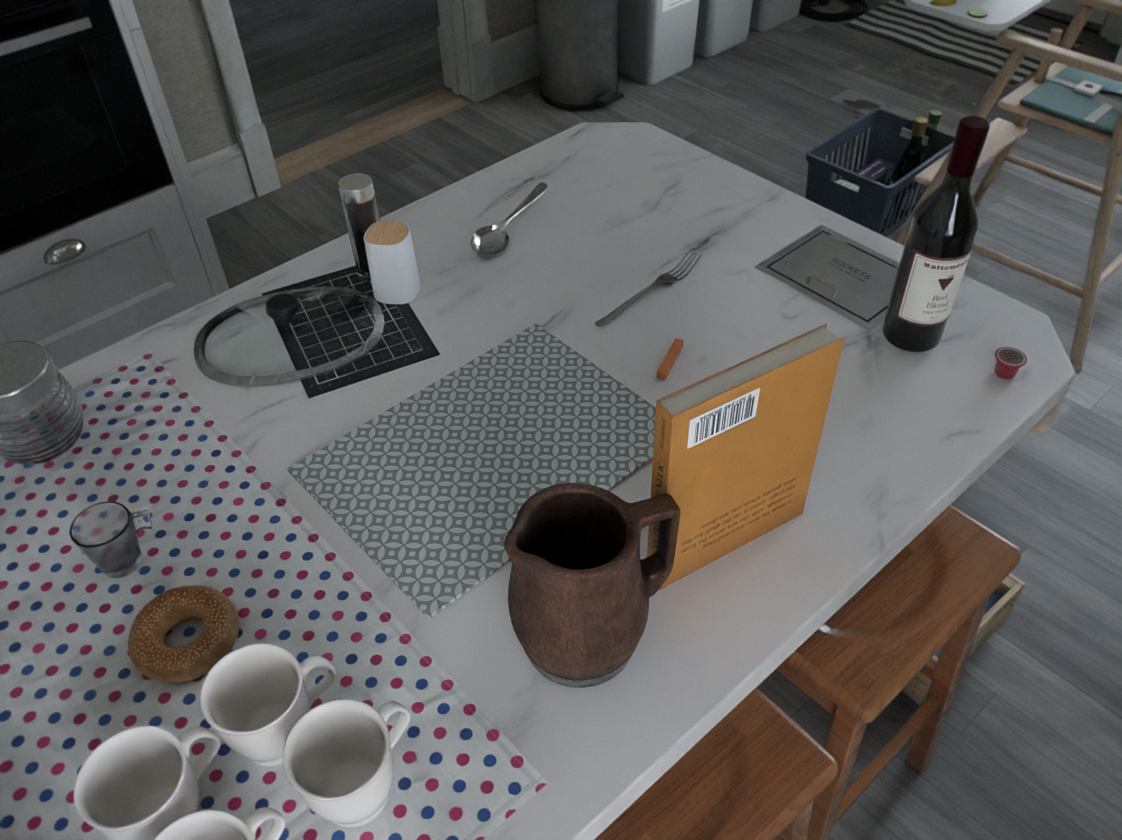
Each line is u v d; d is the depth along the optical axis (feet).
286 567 3.325
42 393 3.523
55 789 2.788
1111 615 6.528
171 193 7.760
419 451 3.667
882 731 5.992
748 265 4.475
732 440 2.869
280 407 3.897
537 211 4.850
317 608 3.202
